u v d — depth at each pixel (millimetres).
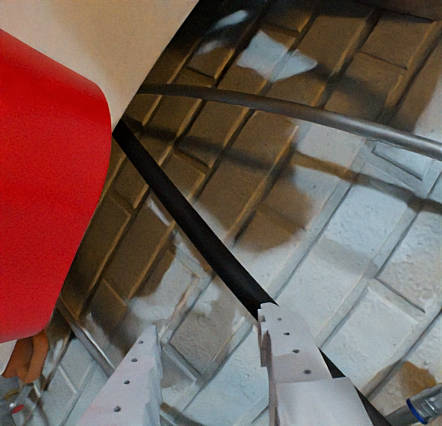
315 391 52
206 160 368
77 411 419
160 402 81
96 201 78
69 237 76
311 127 313
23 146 54
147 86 317
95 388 405
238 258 331
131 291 395
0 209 55
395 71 281
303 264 298
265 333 93
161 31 173
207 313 338
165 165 403
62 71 69
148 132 421
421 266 245
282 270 311
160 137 409
